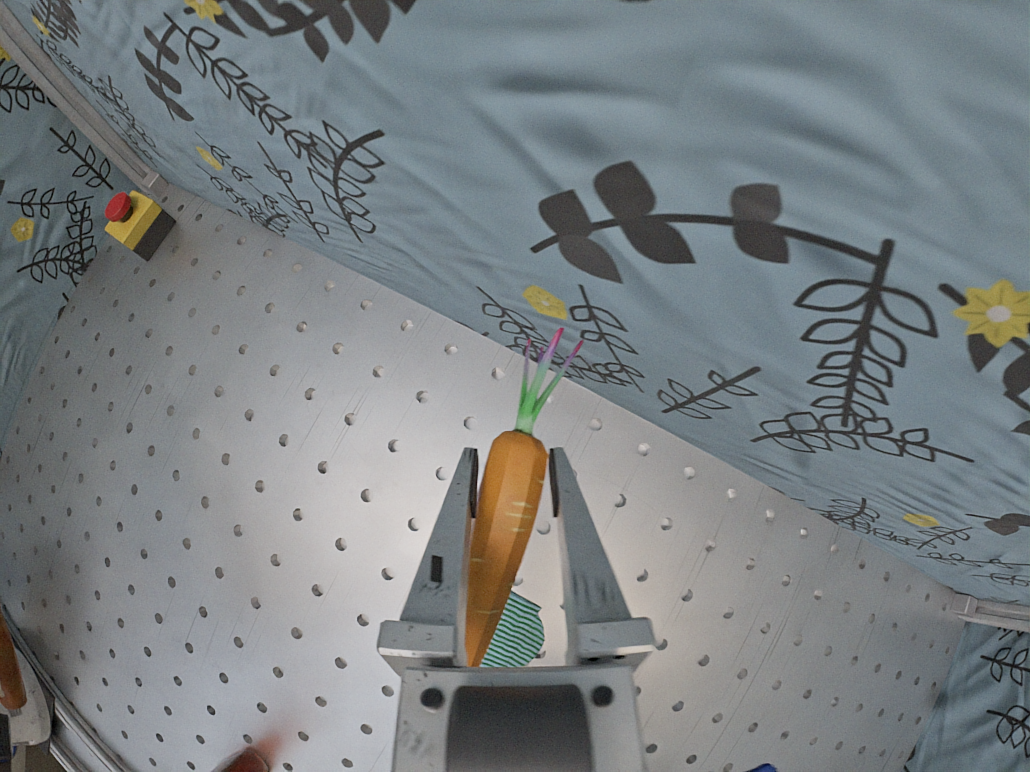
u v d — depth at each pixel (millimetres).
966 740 223
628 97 103
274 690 300
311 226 338
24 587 283
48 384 354
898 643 327
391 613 329
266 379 373
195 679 292
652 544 353
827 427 211
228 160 276
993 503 157
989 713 217
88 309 383
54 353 365
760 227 122
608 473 367
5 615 261
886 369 140
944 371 117
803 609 339
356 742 293
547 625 333
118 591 305
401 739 80
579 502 164
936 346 111
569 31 90
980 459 139
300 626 319
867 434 190
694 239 146
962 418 129
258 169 269
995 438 121
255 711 291
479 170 170
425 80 130
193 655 299
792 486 333
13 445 329
